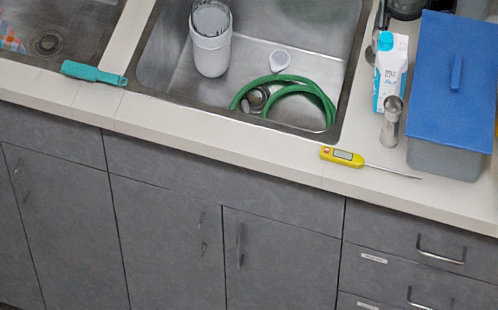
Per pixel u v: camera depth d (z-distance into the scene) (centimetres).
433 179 173.7
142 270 220.5
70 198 210.6
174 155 188.6
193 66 216.9
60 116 192.3
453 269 183.6
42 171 207.2
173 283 219.8
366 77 188.9
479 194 171.6
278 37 219.6
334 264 195.0
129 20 199.3
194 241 205.9
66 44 221.5
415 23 197.9
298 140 179.5
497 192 171.8
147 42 195.2
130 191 201.5
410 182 173.3
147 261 217.2
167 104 185.2
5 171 212.0
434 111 171.0
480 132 168.0
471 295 187.1
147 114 183.7
